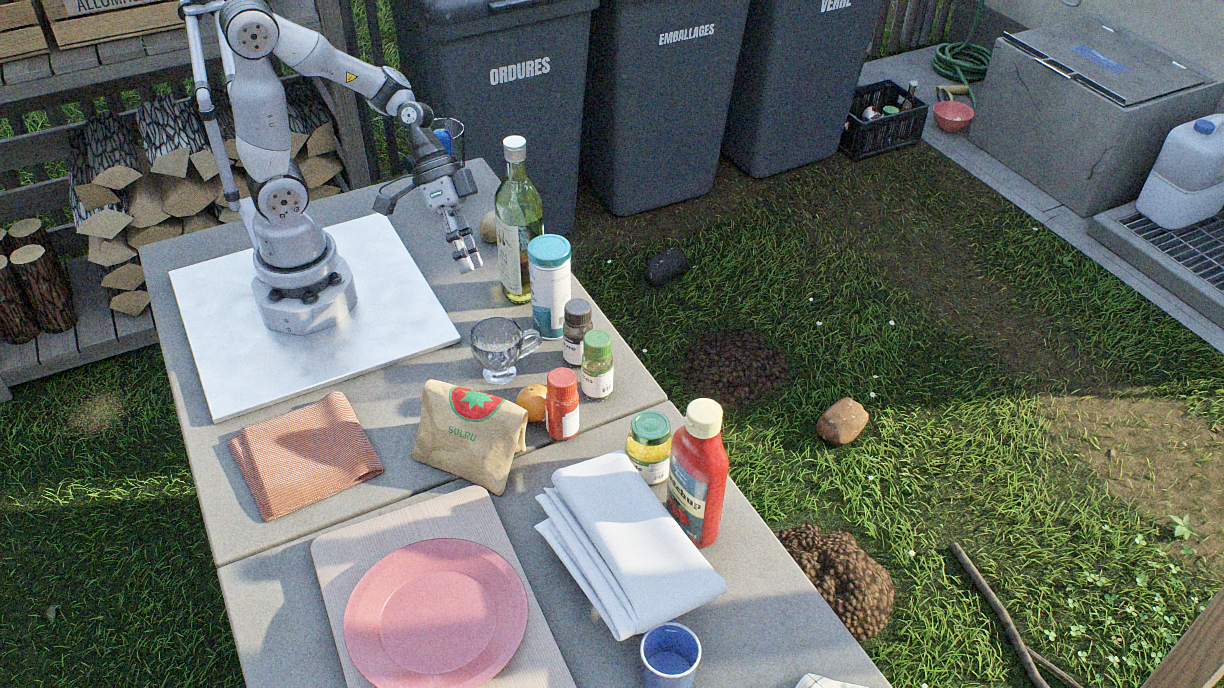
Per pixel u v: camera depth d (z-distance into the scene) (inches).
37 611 79.57
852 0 113.99
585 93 116.43
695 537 44.19
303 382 51.94
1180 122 119.65
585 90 116.09
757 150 124.99
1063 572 83.67
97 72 82.34
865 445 94.52
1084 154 119.70
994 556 84.90
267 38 44.82
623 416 51.41
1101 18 131.98
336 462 47.98
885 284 112.73
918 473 91.93
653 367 102.38
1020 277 114.52
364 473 47.28
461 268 50.70
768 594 43.09
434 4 89.29
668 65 107.62
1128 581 82.98
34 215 108.41
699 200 125.67
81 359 98.93
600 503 43.30
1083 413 97.99
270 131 47.73
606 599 39.49
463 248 50.51
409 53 103.70
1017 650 77.43
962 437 95.41
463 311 57.20
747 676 40.13
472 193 50.64
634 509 43.14
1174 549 85.49
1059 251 118.49
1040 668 76.84
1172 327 107.90
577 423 49.35
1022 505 89.15
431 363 53.88
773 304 110.27
